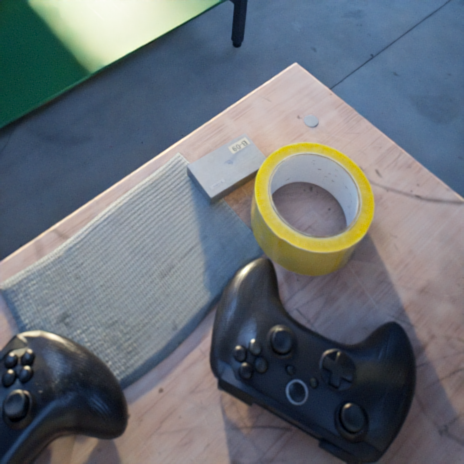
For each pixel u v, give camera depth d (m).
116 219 0.521
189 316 0.464
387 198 0.545
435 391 0.432
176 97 1.747
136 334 0.454
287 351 0.401
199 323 0.462
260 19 1.999
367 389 0.395
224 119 0.605
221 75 1.813
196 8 1.701
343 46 1.917
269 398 0.392
